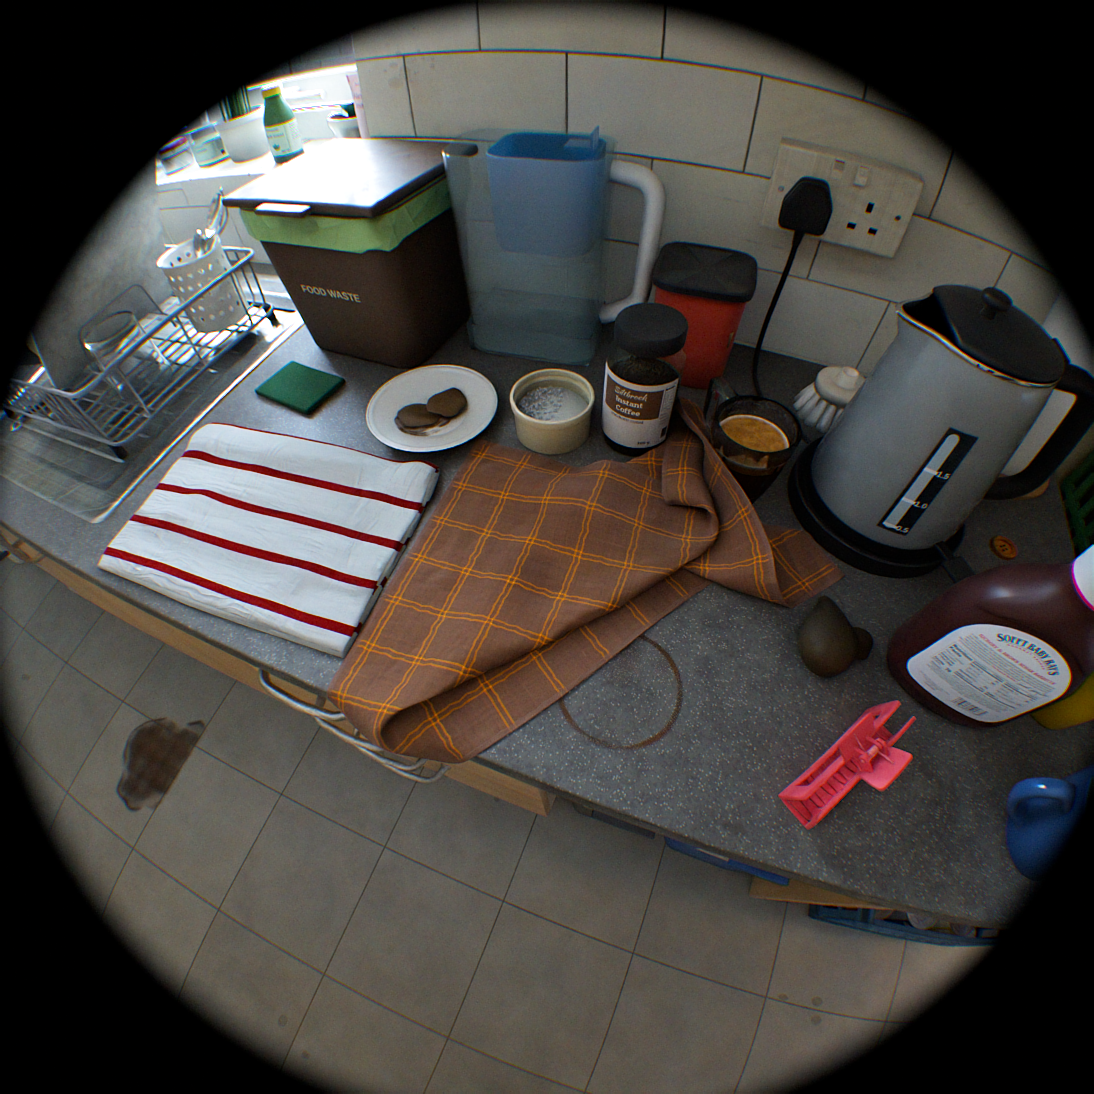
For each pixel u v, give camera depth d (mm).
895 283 519
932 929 919
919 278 503
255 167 684
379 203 436
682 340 436
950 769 364
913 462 376
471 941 1028
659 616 439
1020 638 284
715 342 543
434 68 489
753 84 414
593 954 1013
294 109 1856
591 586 447
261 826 1148
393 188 452
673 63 422
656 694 403
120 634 1423
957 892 315
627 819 371
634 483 503
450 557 474
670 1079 872
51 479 543
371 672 412
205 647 851
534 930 1040
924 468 372
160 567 463
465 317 677
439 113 534
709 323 525
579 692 405
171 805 1164
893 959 972
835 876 328
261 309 687
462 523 495
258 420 585
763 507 505
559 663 416
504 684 407
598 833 1149
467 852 1127
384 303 540
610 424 517
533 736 386
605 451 549
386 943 1022
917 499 393
